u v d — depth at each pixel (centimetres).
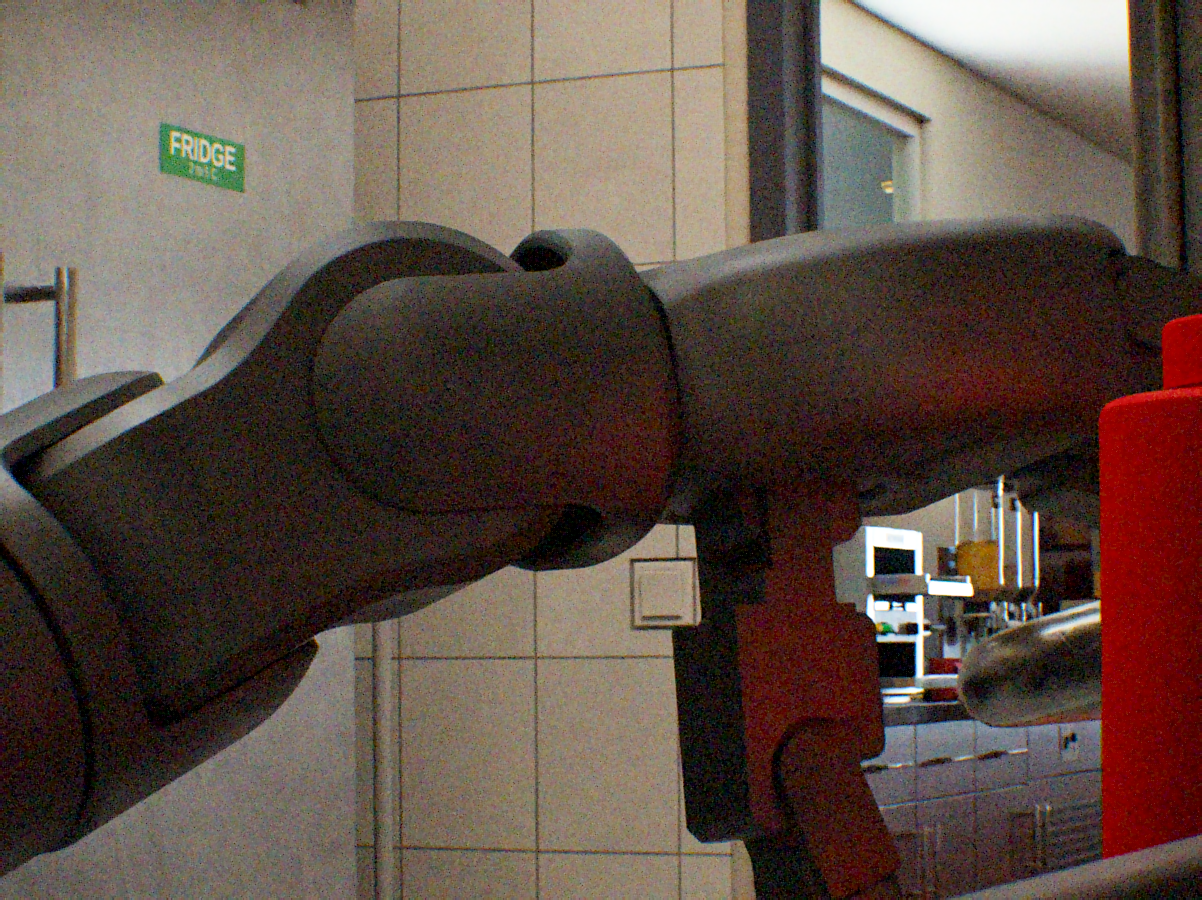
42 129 275.5
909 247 47.2
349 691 324.3
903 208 861.5
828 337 46.9
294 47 318.5
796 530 48.4
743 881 375.6
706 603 50.1
